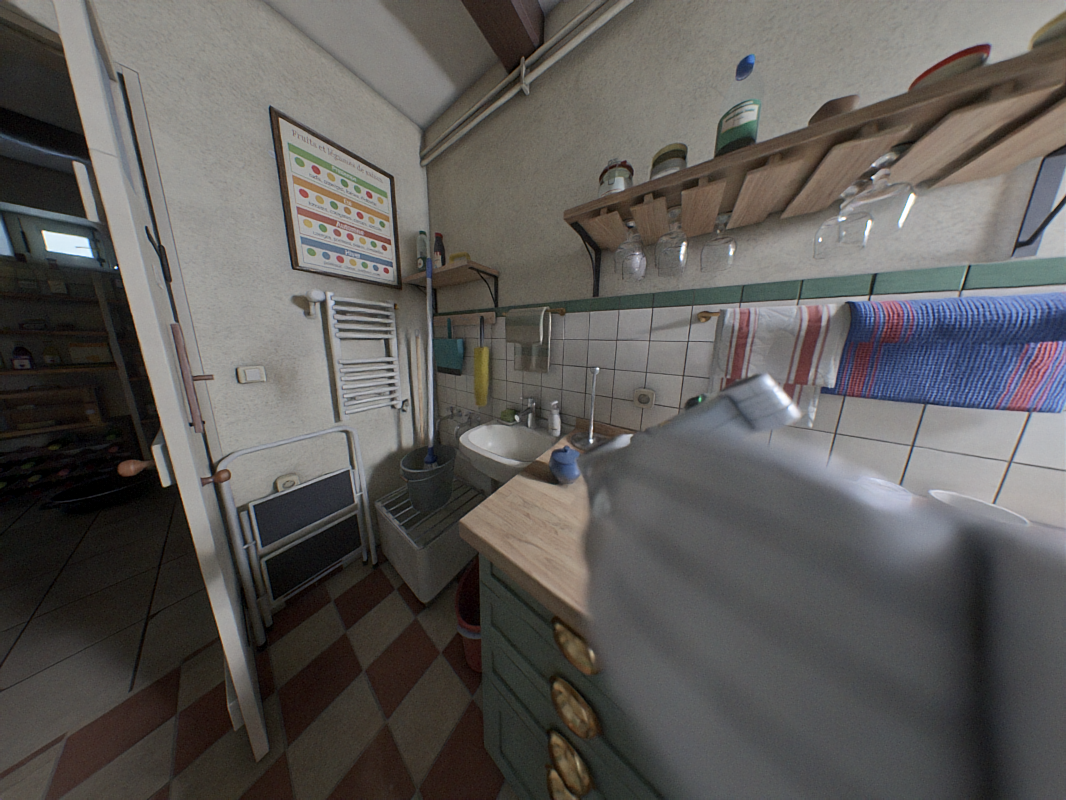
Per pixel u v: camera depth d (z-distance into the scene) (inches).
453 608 40.50
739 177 17.46
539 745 17.91
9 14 20.00
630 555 2.63
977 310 14.67
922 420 18.44
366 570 46.79
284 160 34.49
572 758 15.38
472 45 35.90
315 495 38.69
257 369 33.69
